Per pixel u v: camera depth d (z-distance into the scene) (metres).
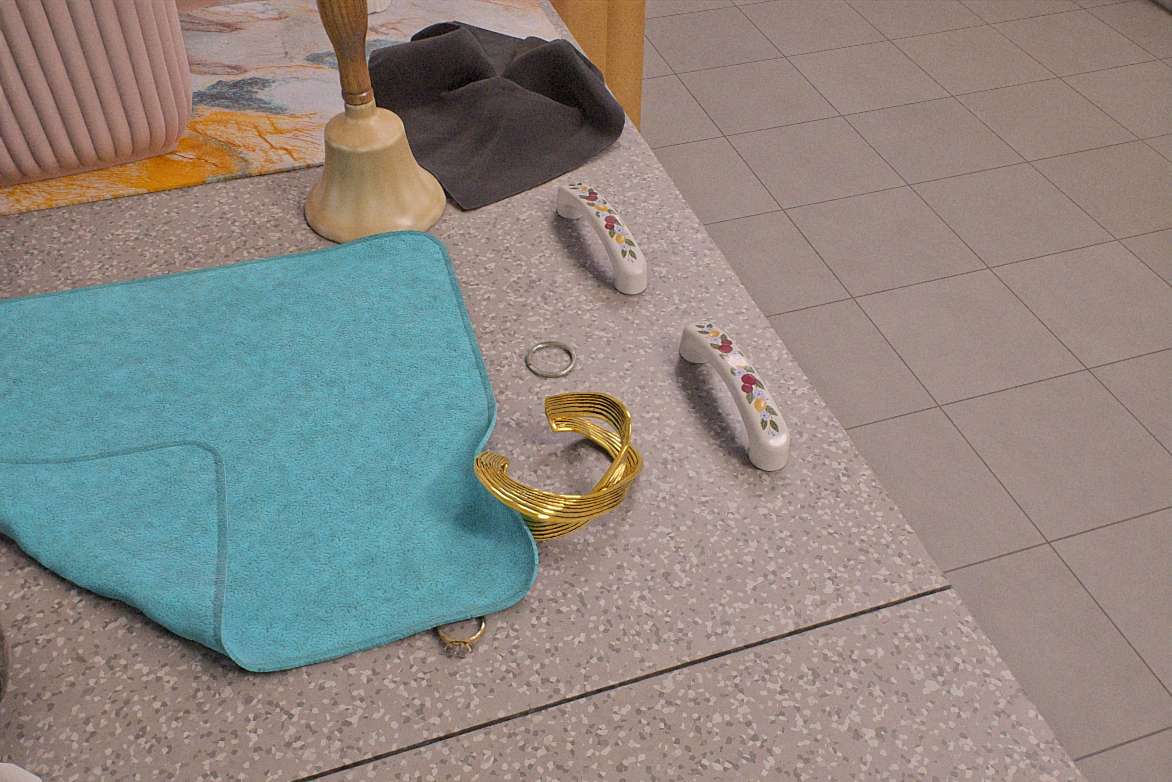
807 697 0.395
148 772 0.371
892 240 2.093
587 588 0.428
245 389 0.502
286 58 0.735
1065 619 1.470
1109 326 1.916
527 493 0.424
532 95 0.670
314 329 0.534
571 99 0.687
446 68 0.672
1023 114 2.446
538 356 0.526
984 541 1.564
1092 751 1.333
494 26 0.775
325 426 0.486
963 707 0.393
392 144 0.571
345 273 0.568
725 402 0.505
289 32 0.763
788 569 0.436
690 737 0.383
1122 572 1.529
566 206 0.601
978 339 1.886
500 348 0.530
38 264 0.572
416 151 0.653
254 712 0.387
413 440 0.482
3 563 0.433
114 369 0.510
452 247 0.589
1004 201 2.194
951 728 0.387
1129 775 1.311
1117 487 1.643
